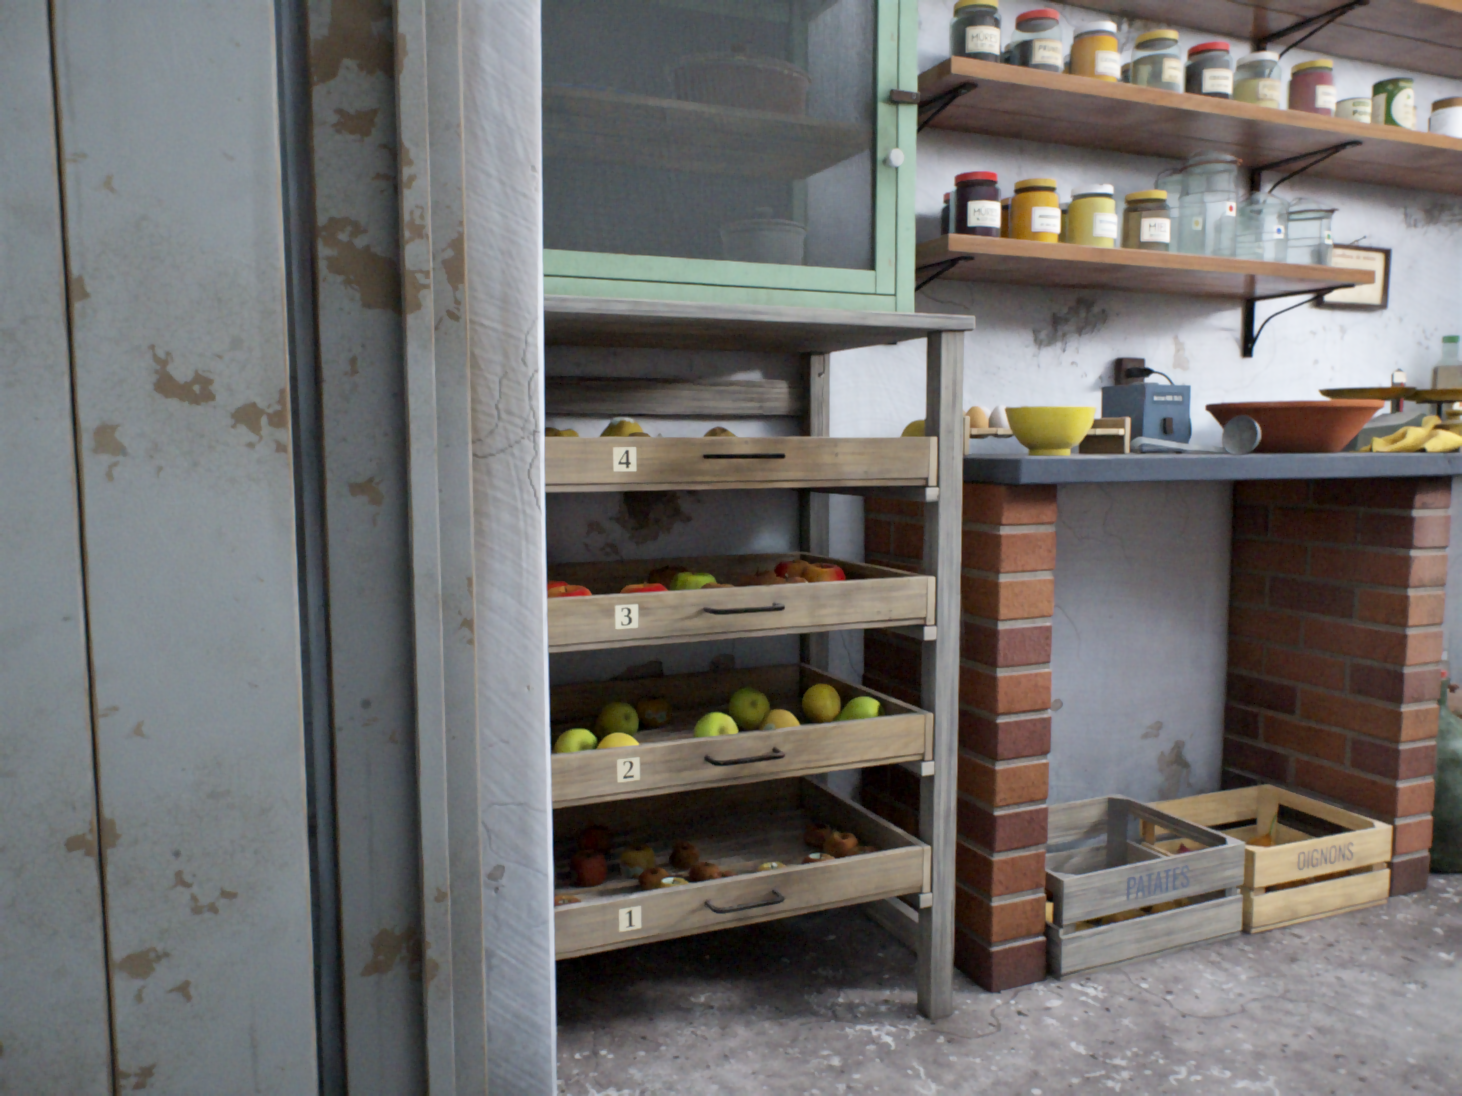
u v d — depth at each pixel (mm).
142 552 646
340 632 751
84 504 632
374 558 755
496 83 803
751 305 1438
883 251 1597
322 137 719
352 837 766
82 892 648
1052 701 2264
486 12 796
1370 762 2134
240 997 690
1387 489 2080
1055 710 2272
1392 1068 1537
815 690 1779
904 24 1578
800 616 1517
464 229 760
